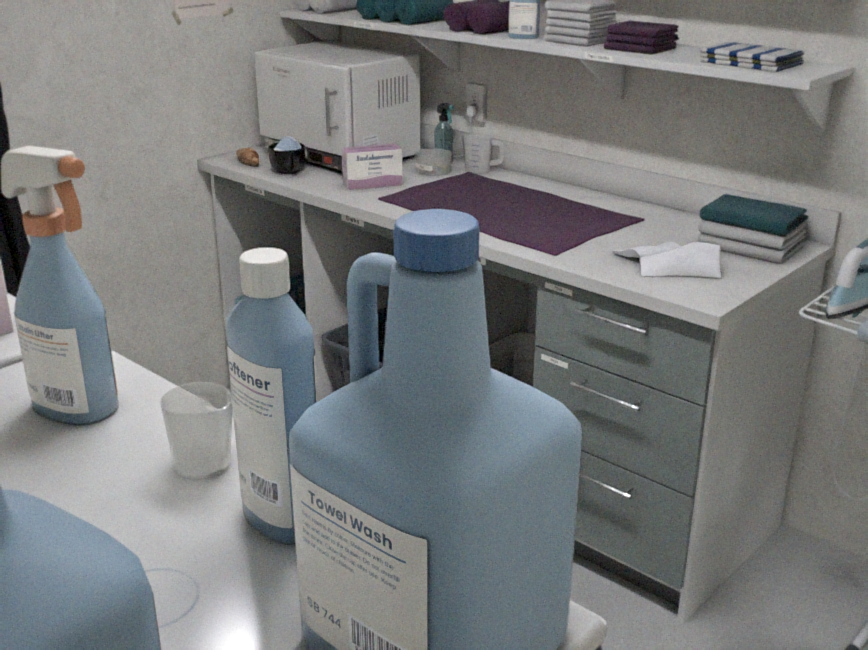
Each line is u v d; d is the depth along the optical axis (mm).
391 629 582
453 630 568
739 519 2724
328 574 610
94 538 488
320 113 3213
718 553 2675
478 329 570
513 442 571
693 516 2490
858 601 2703
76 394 918
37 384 931
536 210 2894
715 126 2780
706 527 2554
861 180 2553
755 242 2526
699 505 2475
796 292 2564
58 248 888
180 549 763
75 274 897
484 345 579
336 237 3312
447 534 539
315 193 3060
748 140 2726
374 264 596
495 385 595
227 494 830
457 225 553
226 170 3319
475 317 566
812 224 2656
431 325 556
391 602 573
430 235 540
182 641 672
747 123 2713
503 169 3306
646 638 2572
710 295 2328
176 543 770
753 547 2882
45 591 447
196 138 3397
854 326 2685
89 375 916
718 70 2447
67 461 877
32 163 850
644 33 2615
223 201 3513
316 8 3381
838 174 2588
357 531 574
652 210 2909
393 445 561
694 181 2863
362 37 3602
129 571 478
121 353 3413
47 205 875
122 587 468
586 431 2620
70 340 896
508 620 597
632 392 2477
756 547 2902
